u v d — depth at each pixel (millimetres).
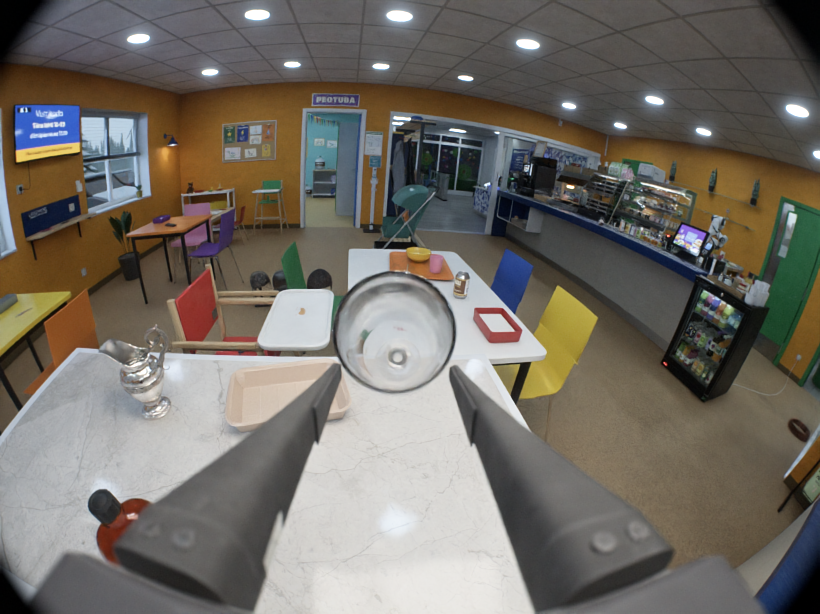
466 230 6351
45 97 1270
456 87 4387
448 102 4884
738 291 1636
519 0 1438
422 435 586
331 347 2300
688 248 2423
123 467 390
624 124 4139
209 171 4692
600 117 4228
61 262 2064
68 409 448
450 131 11409
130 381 445
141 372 463
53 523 234
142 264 3519
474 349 1075
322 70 3701
